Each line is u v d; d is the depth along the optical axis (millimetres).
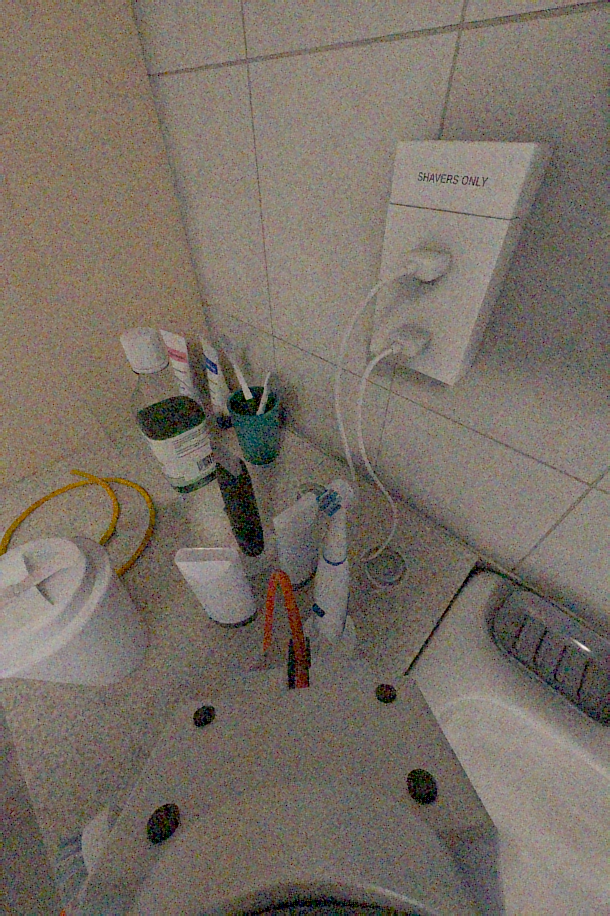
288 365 472
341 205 294
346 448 301
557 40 168
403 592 365
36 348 421
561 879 308
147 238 451
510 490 324
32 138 336
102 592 232
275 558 393
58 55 322
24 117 326
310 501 290
